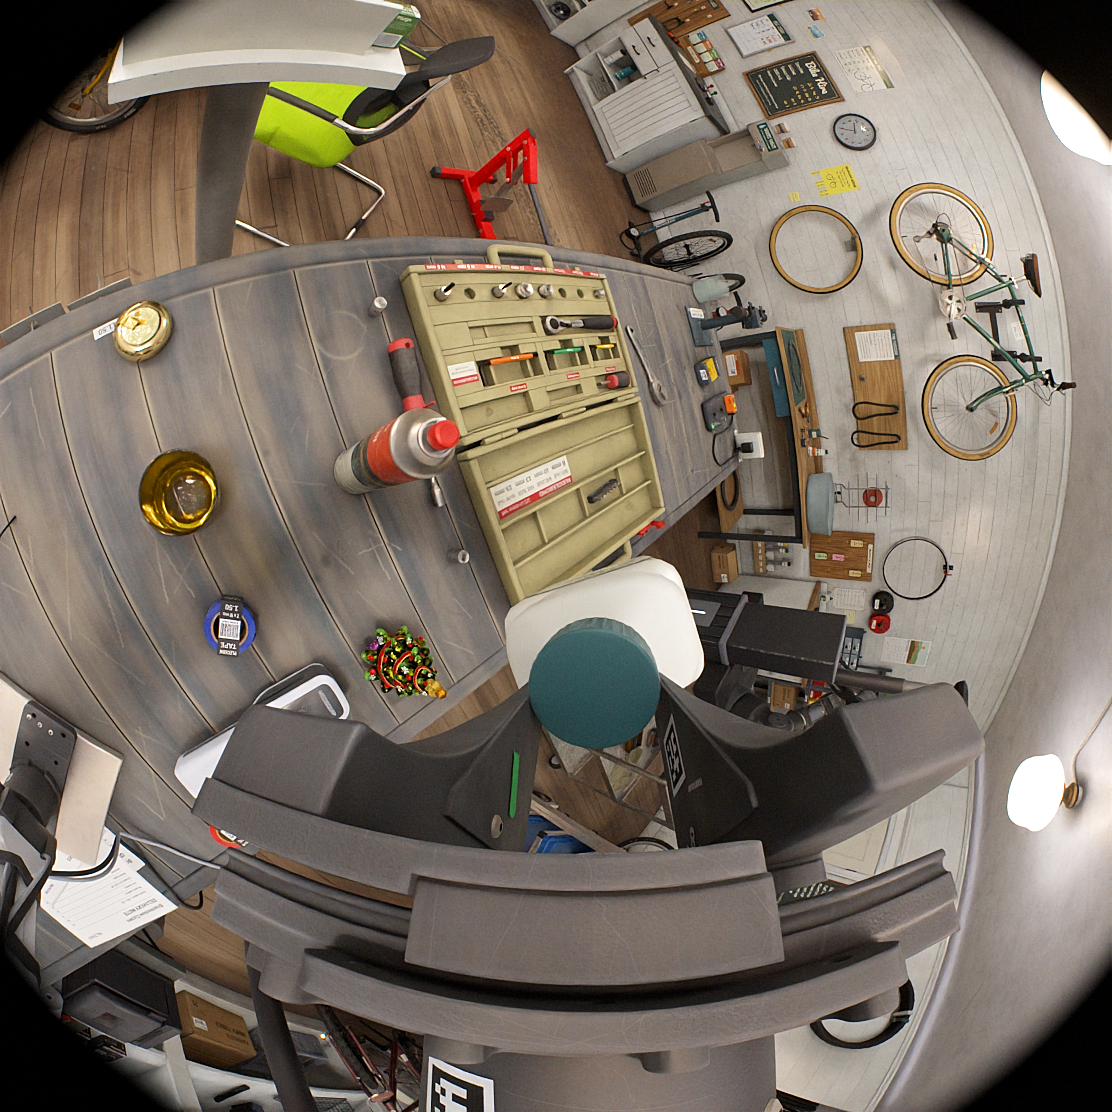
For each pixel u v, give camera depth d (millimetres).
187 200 537
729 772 61
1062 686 1058
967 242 1055
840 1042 687
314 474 387
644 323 826
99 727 199
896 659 2705
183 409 267
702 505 3052
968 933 860
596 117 1749
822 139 1251
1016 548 1642
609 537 766
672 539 2721
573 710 116
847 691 1028
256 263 283
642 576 157
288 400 352
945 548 2094
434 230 1237
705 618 1170
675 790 101
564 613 154
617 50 1291
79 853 128
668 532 2672
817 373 2276
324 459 393
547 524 645
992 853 1156
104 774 185
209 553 307
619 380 701
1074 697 897
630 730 113
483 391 507
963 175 784
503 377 553
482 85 1157
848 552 2697
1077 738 757
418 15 107
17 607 134
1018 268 882
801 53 822
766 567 3310
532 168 1073
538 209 1181
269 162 682
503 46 1133
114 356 193
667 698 114
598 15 1127
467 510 542
